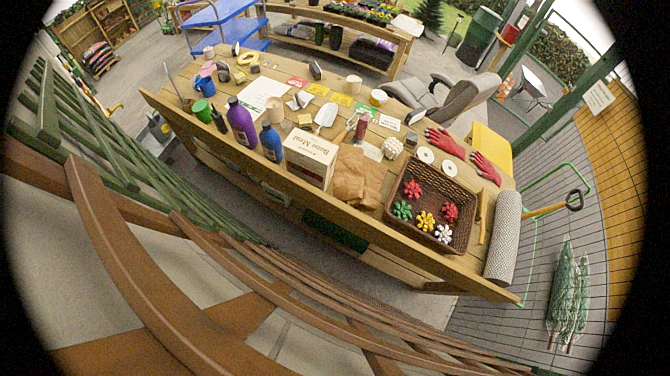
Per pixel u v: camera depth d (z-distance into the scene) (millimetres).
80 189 65
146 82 2240
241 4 1453
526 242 1321
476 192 802
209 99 940
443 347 282
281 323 283
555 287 1184
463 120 2146
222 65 975
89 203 64
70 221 82
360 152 815
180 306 65
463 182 818
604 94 373
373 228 596
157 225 170
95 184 84
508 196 682
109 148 253
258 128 866
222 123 790
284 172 641
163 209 315
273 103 813
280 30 2274
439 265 568
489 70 2243
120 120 1909
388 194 773
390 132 897
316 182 692
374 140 872
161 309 53
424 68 2545
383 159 835
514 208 636
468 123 2136
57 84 221
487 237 713
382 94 940
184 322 57
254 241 902
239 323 107
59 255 52
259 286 194
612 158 337
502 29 1869
